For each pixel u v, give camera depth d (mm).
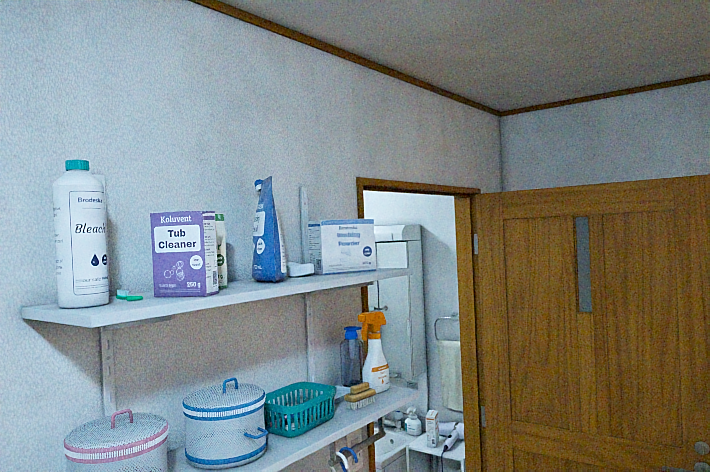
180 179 1155
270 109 1373
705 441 1850
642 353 1957
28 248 913
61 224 834
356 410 1300
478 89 2136
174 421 1126
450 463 2805
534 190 2159
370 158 1717
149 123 1100
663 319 1915
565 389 2119
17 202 901
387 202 2989
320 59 1536
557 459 2146
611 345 2017
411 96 1930
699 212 1837
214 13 1241
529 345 2196
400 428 2883
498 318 2264
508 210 2224
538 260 2164
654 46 1705
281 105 1405
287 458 1043
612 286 2008
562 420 2130
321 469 1487
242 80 1302
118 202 1043
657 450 1936
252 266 1196
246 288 1050
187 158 1171
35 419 914
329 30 1451
